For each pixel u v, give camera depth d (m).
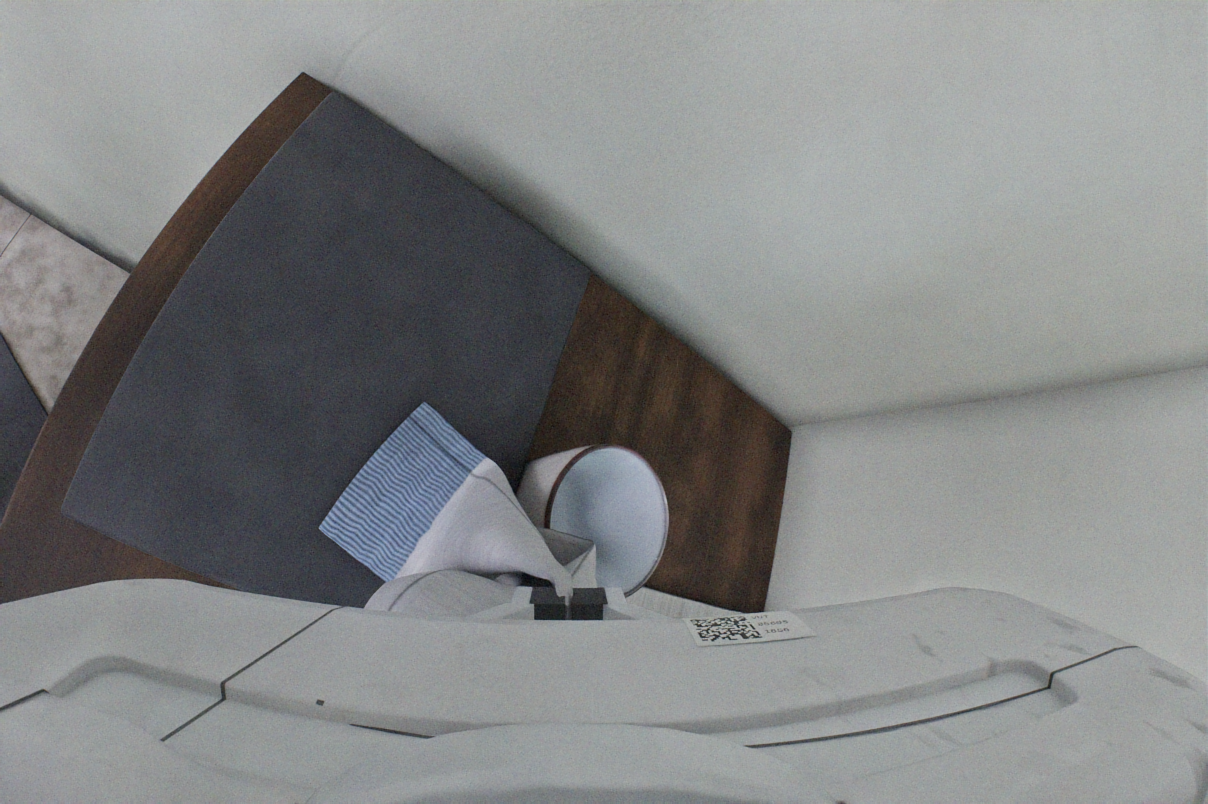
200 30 0.235
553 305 0.299
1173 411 0.252
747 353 0.455
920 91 0.187
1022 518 0.328
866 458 0.477
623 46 0.217
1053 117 0.165
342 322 0.215
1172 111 0.128
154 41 0.243
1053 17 0.128
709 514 0.441
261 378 0.188
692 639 0.077
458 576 0.154
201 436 0.168
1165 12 0.097
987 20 0.144
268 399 0.189
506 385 0.269
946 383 0.395
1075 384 0.327
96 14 0.215
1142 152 0.153
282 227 0.200
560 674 0.065
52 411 0.155
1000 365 0.346
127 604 0.063
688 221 0.323
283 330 0.196
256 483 0.180
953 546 0.366
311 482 0.196
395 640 0.072
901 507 0.423
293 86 0.250
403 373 0.232
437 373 0.244
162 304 0.196
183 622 0.063
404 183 0.245
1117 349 0.272
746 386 0.514
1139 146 0.151
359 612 0.082
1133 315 0.239
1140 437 0.270
